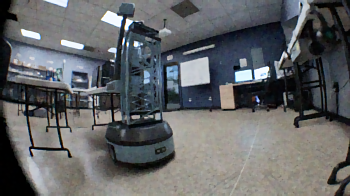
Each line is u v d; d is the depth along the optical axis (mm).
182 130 1804
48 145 383
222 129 1724
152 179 553
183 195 436
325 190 223
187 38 4928
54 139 557
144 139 715
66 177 230
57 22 1808
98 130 1408
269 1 2870
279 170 542
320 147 603
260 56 4048
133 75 1011
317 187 272
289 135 1040
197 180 577
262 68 3761
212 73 4776
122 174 533
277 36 3840
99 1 2024
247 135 1323
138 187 446
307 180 357
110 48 4650
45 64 2505
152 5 2759
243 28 4403
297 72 1275
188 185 526
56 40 2526
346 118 730
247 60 4241
